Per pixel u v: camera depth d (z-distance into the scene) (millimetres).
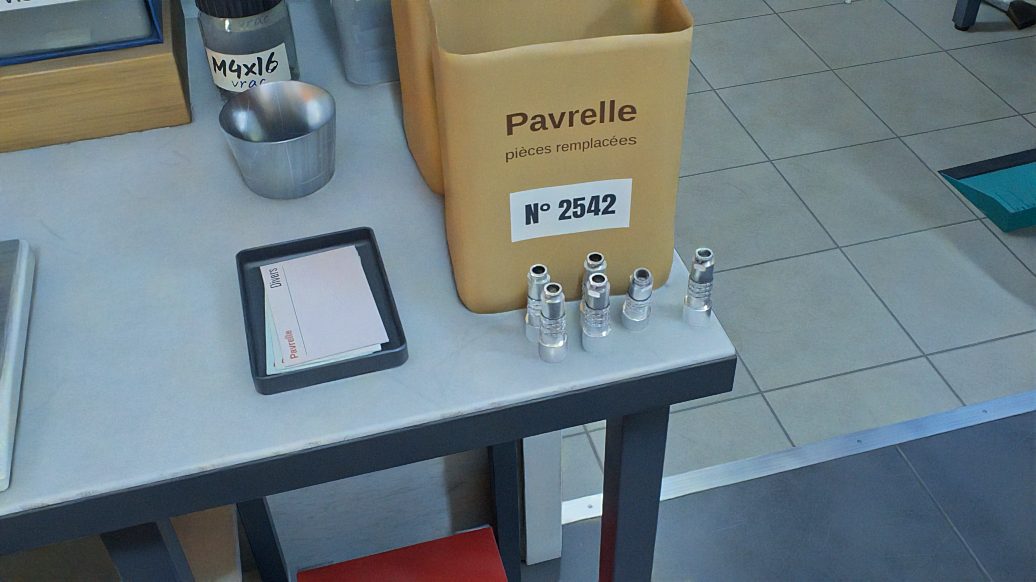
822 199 2096
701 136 2274
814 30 2616
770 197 2105
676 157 527
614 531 690
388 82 763
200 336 568
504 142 502
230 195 664
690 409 1687
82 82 688
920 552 1478
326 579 1148
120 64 687
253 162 636
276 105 681
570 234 549
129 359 556
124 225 643
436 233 630
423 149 641
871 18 2656
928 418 1658
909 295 1878
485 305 567
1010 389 1704
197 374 546
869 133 2268
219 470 504
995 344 1781
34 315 584
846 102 2363
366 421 519
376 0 802
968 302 1861
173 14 752
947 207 2067
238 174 681
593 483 1581
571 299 579
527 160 513
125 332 572
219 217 647
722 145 2247
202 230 638
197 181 676
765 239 2006
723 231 2027
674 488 1568
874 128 2282
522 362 547
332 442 515
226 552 854
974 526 1508
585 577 1460
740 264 1953
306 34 821
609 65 486
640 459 642
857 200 2091
